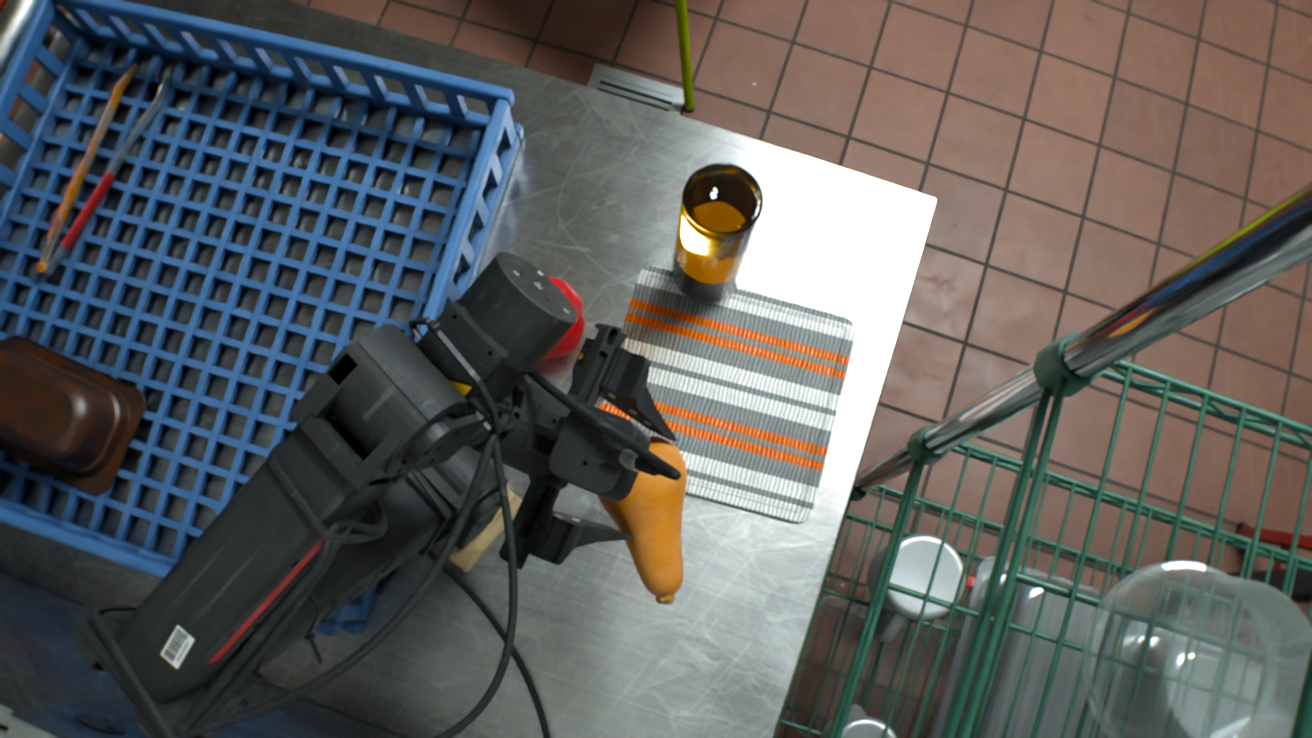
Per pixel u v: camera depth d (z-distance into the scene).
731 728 0.962
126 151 1.054
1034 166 1.985
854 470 1.009
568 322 0.646
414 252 1.054
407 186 1.068
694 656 0.976
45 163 1.063
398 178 1.055
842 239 1.055
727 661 0.974
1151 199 1.972
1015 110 2.009
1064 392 0.620
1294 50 2.039
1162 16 2.052
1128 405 1.893
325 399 0.587
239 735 0.750
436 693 0.969
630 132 1.078
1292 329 1.920
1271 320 1.924
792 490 1.003
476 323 0.636
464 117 1.054
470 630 0.981
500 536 0.998
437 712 0.966
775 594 0.986
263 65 1.057
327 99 1.088
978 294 1.935
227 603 0.600
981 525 1.297
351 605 0.923
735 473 1.006
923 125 2.002
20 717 0.633
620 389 0.742
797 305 1.039
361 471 0.582
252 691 0.687
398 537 0.802
